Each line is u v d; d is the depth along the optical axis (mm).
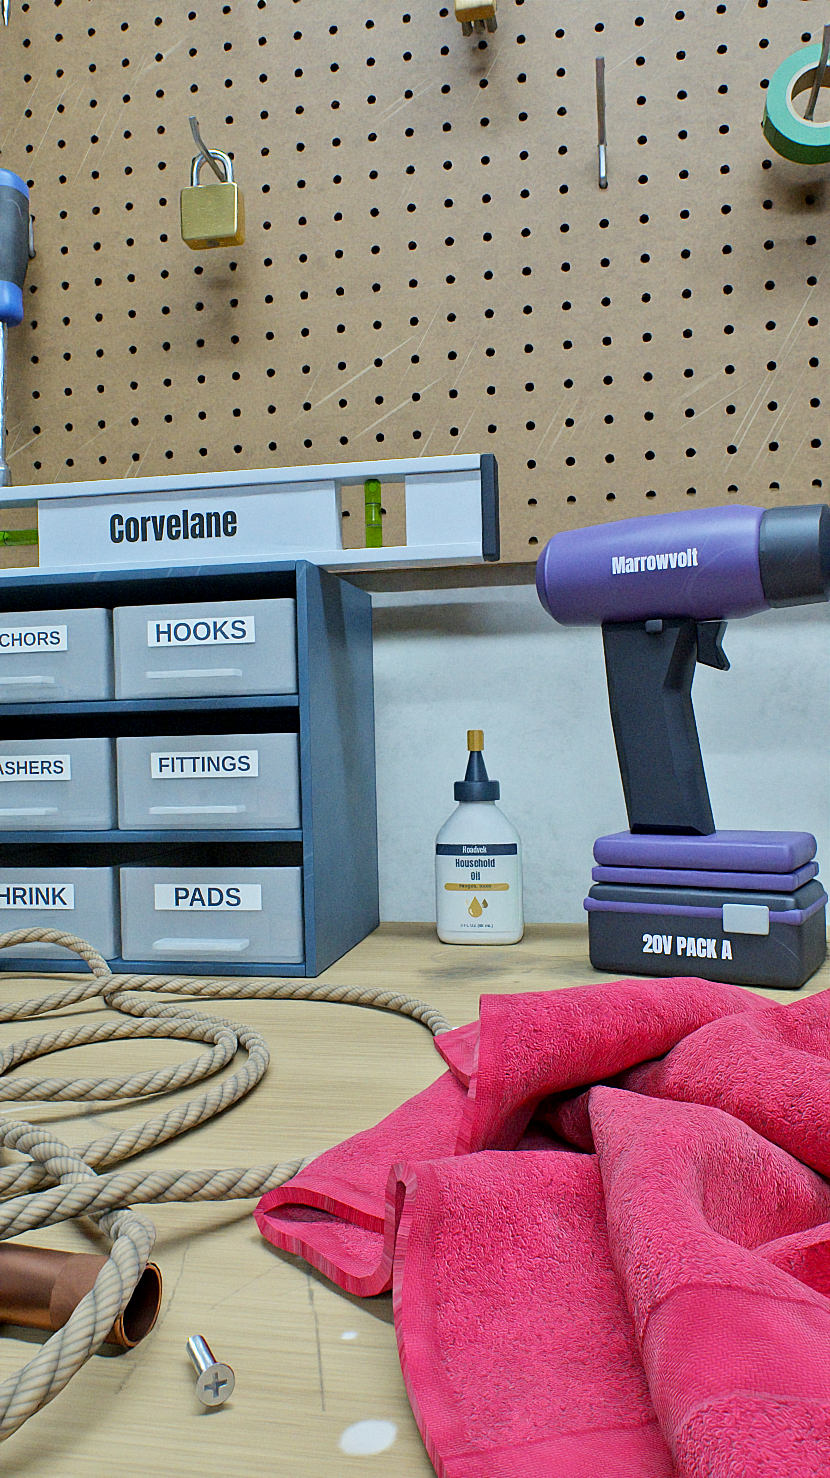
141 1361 222
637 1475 173
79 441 762
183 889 587
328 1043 449
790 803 695
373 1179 275
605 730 718
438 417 712
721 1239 189
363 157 720
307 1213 274
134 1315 236
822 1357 164
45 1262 234
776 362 670
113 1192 257
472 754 656
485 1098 249
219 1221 285
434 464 580
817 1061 254
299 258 730
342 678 639
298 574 571
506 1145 278
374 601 748
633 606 568
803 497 667
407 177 714
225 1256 266
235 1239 275
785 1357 162
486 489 575
